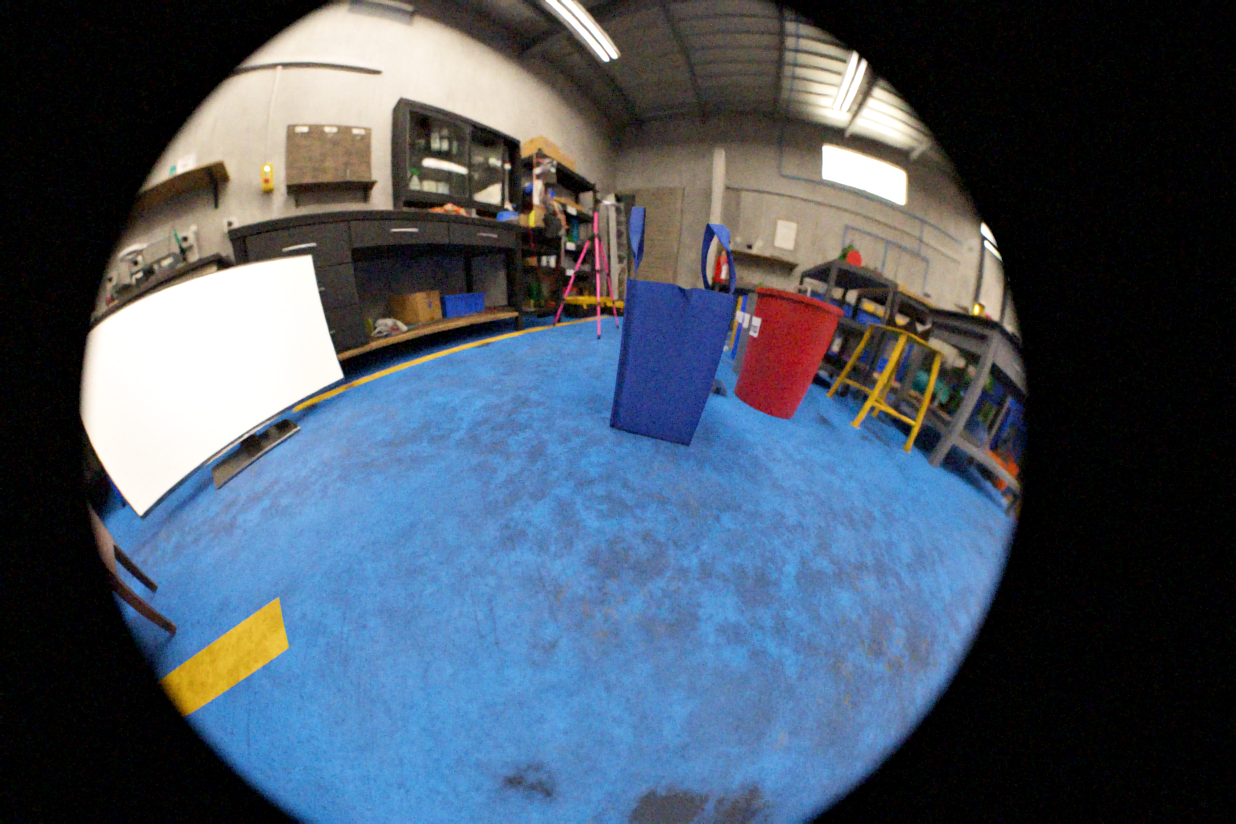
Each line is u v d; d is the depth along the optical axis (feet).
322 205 2.637
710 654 0.626
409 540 1.105
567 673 0.637
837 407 2.722
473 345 4.726
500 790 0.251
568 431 2.050
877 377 2.624
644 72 3.639
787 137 3.793
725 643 0.648
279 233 1.465
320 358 2.256
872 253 3.995
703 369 1.500
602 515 1.312
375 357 4.393
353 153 2.426
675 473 1.594
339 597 0.752
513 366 3.507
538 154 5.114
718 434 2.017
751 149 5.224
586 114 6.209
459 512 1.302
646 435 1.983
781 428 2.112
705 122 5.513
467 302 5.548
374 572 0.911
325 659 0.495
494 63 2.770
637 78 4.058
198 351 0.825
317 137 1.652
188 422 0.804
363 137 2.338
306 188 2.104
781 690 0.397
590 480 1.556
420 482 1.485
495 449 1.824
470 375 3.202
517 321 5.825
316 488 1.312
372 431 1.989
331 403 2.523
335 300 2.507
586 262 9.837
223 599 0.437
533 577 0.996
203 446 0.968
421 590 0.884
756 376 2.385
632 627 0.782
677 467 1.648
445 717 0.453
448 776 0.266
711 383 1.508
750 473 1.545
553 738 0.428
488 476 1.571
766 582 0.836
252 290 1.215
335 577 0.830
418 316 4.431
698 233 9.167
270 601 0.587
